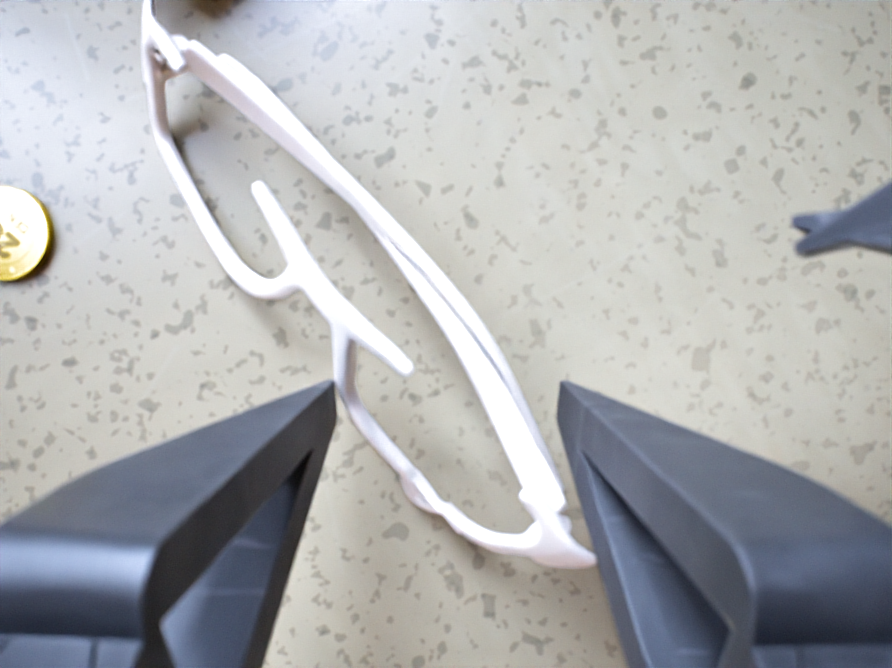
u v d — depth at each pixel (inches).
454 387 6.21
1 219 6.28
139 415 6.35
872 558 2.76
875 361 6.04
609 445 4.42
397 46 6.17
